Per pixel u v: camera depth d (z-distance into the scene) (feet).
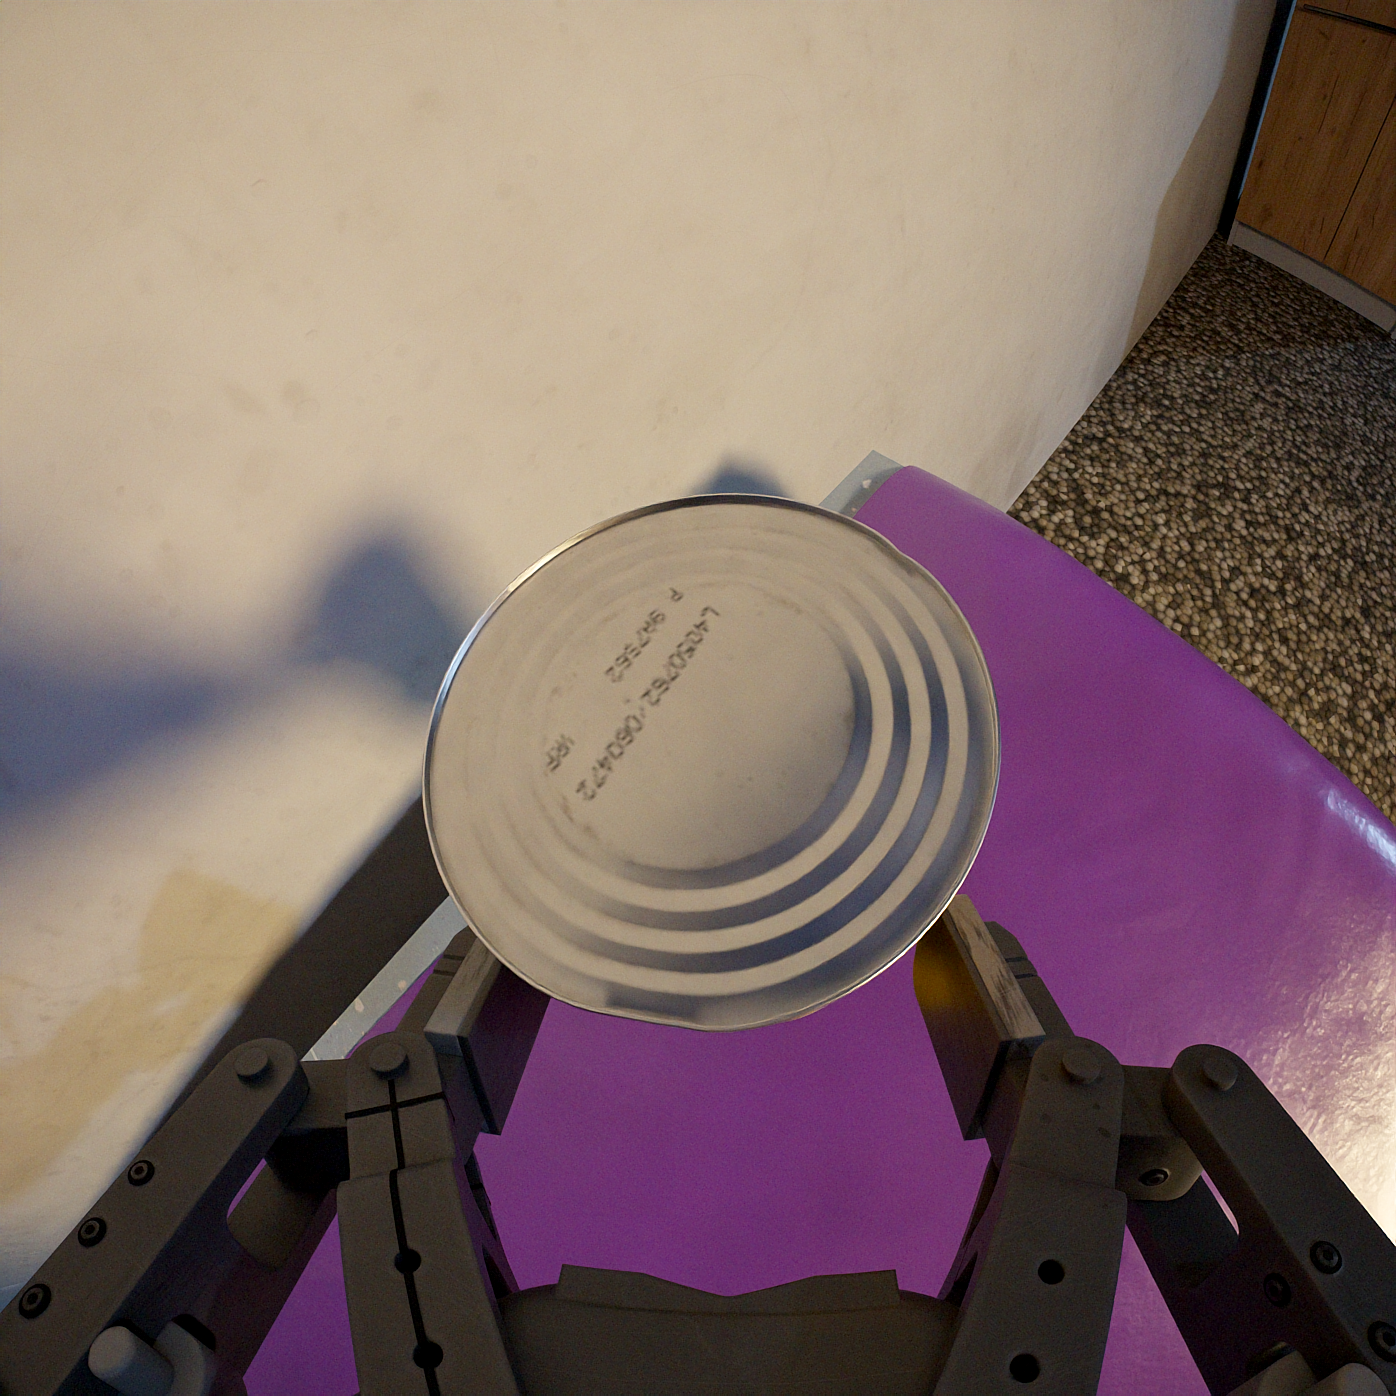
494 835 0.238
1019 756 0.781
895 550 0.272
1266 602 2.786
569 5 0.513
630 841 0.228
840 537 0.283
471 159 0.610
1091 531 3.287
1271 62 2.439
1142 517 3.216
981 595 0.865
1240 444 3.159
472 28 0.474
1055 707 0.781
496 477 0.994
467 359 0.816
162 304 0.468
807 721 0.239
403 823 1.357
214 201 0.436
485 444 0.937
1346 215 2.572
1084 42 1.114
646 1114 0.740
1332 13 1.497
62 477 0.483
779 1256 0.618
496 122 0.591
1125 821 0.703
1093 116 1.421
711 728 0.245
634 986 0.201
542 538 1.157
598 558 0.305
